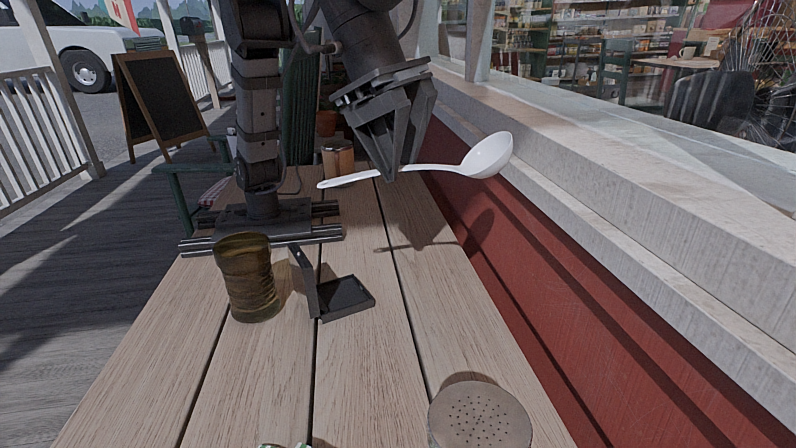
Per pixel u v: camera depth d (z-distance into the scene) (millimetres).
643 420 371
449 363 530
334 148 1042
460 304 639
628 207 375
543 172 529
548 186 497
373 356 545
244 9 569
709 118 673
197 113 4060
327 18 408
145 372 532
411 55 1649
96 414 477
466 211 859
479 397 349
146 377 525
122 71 3433
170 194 3180
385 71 385
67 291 2034
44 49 3086
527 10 7163
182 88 3930
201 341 581
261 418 464
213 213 910
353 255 783
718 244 287
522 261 605
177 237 2522
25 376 1541
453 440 294
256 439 441
